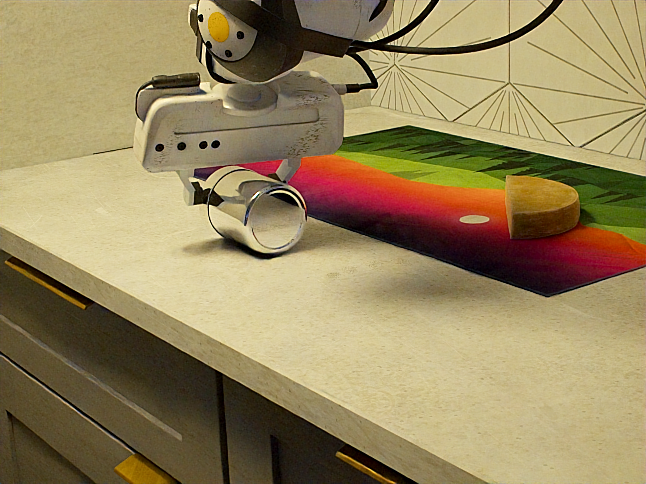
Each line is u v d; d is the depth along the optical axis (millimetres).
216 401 1101
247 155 1231
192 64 1748
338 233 1283
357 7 1055
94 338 1313
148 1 1692
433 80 1803
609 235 1231
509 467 780
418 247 1221
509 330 1002
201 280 1158
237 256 1224
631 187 1400
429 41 1794
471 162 1547
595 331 992
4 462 1615
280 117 1226
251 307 1082
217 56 1030
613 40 1517
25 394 1500
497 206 1350
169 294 1124
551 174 1472
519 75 1660
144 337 1196
